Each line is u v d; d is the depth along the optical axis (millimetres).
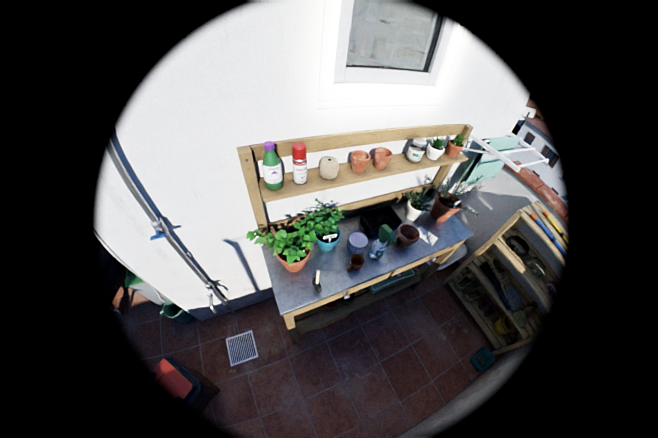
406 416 1215
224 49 461
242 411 1158
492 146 1112
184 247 899
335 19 503
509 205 1483
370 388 1328
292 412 1194
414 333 1599
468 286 1803
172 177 650
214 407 1141
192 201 751
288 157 791
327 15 488
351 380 1354
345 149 875
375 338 1555
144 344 1305
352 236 1050
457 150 1004
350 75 667
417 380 1374
